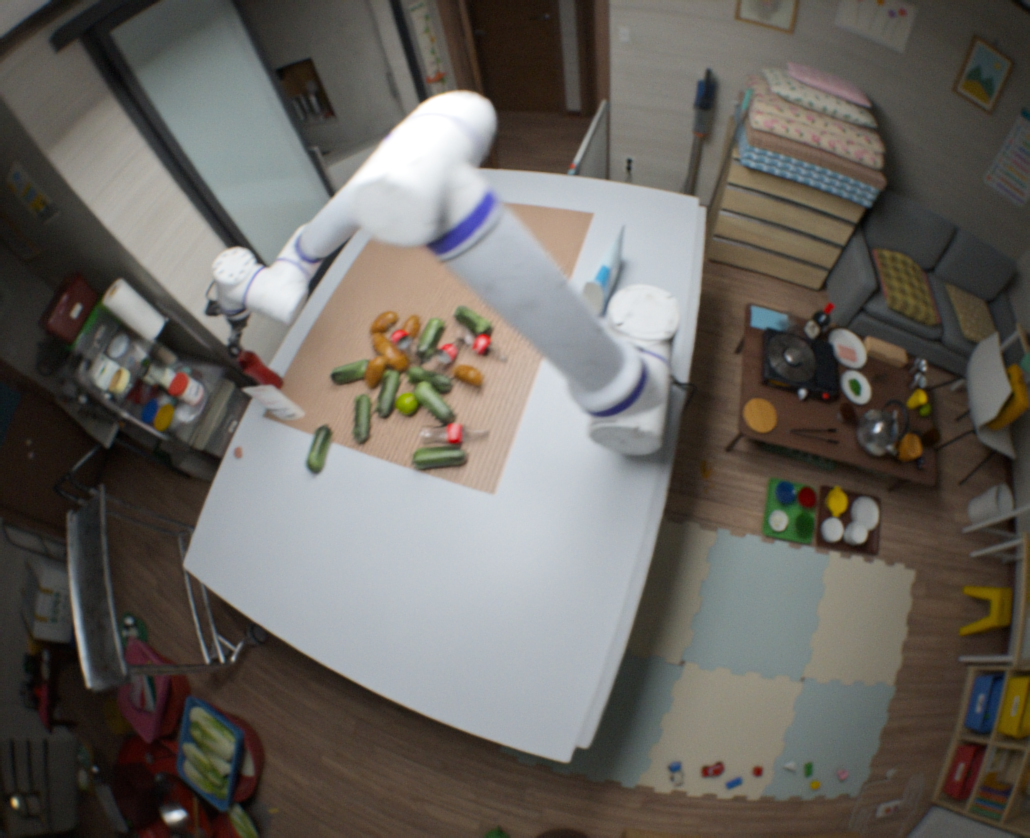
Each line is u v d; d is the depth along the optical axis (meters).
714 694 1.416
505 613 0.938
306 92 2.248
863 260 1.647
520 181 1.574
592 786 1.314
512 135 3.146
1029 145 0.785
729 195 1.827
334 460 1.148
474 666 0.890
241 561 1.047
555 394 1.157
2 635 1.104
